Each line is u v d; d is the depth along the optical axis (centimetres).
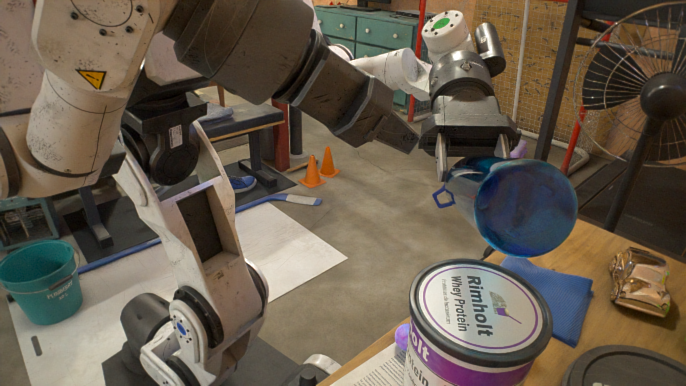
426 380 39.3
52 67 26.6
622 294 63.0
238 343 101.3
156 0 23.9
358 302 172.5
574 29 150.0
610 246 78.9
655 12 133.0
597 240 80.5
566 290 67.2
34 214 190.9
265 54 28.3
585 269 72.7
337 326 160.9
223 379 108.9
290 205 237.7
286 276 184.8
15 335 151.2
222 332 80.7
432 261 197.2
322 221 224.4
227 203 81.3
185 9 26.6
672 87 89.4
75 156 36.1
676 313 63.6
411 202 244.3
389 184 262.9
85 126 34.0
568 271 72.1
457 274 42.7
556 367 54.7
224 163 282.7
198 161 84.2
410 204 242.3
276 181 254.5
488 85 55.0
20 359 142.3
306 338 155.4
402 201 245.0
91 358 143.8
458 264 44.1
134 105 64.1
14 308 162.5
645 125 99.3
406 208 238.3
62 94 31.4
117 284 176.8
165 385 105.9
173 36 28.4
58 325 156.0
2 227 201.1
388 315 166.6
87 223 214.4
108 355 145.2
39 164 37.5
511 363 33.6
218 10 26.2
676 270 72.9
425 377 39.3
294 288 178.5
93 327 155.9
